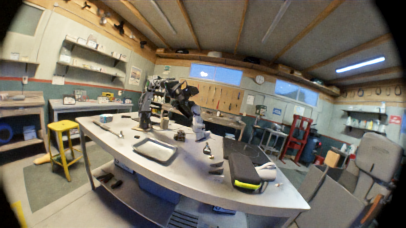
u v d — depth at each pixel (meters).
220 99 2.899
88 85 1.456
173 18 1.682
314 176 0.686
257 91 2.650
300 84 2.305
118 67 2.023
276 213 0.281
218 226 0.541
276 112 2.566
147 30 2.168
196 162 0.498
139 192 0.698
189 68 3.046
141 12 1.490
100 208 0.537
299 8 0.739
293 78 2.261
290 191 0.336
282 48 1.752
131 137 0.575
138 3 1.237
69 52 0.922
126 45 2.011
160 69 3.287
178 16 1.612
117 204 0.654
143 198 0.656
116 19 1.474
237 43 2.024
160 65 3.275
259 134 2.739
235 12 1.278
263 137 2.661
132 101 2.772
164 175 0.357
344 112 1.593
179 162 0.466
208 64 2.919
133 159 0.392
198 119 0.402
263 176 0.394
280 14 0.952
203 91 2.993
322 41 1.001
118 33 1.681
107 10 1.193
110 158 1.205
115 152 0.413
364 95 0.950
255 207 0.278
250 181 0.329
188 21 1.634
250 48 2.211
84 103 1.192
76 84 1.218
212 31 1.944
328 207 0.381
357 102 1.172
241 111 2.809
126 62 1.996
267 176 0.388
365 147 0.313
